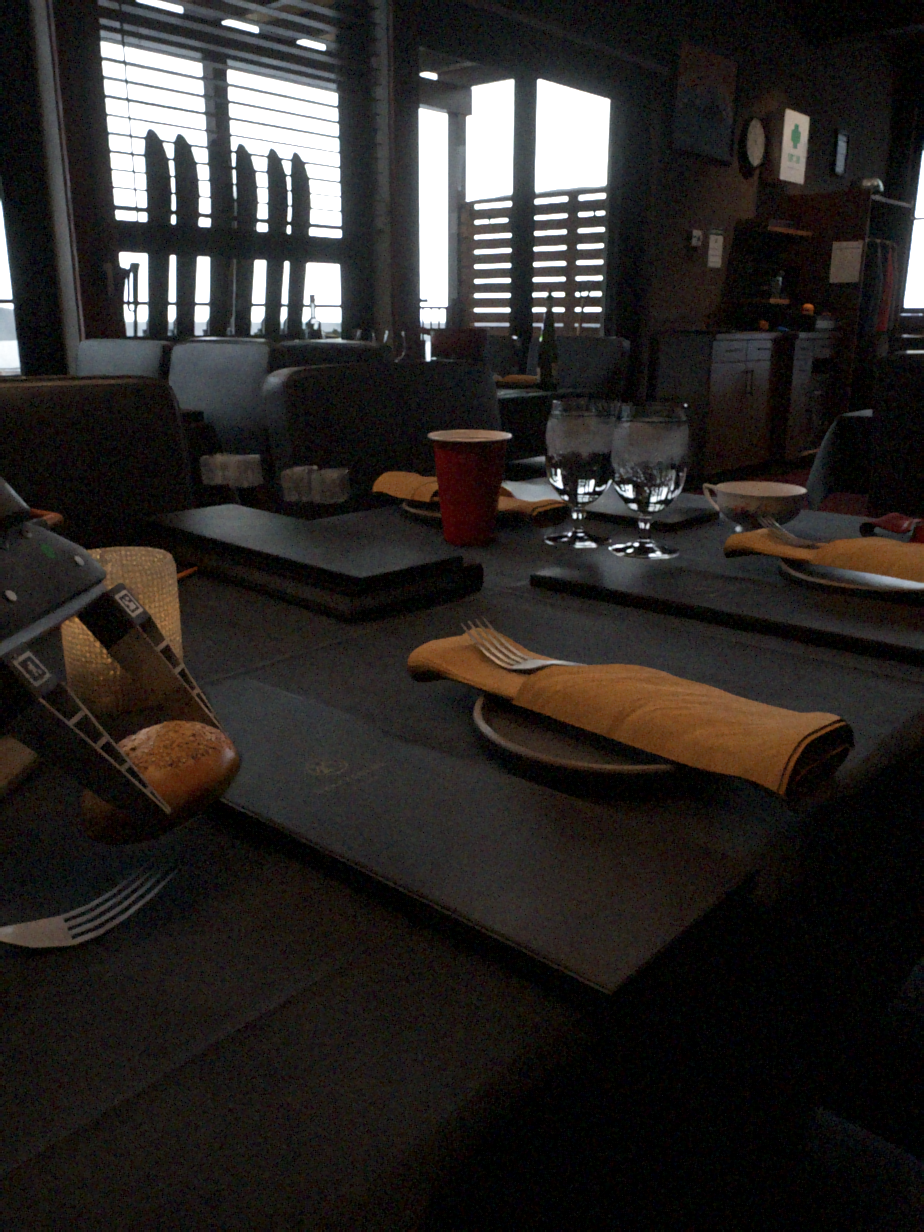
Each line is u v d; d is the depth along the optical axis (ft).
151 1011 1.234
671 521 4.023
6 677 1.286
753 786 1.696
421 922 1.408
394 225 14.280
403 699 2.249
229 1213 0.956
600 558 3.396
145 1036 1.191
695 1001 1.455
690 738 1.752
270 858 1.585
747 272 22.466
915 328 28.038
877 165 26.896
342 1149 1.030
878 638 2.552
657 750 1.786
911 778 2.119
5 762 1.848
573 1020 1.228
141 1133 1.050
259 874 1.539
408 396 5.085
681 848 1.535
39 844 1.624
